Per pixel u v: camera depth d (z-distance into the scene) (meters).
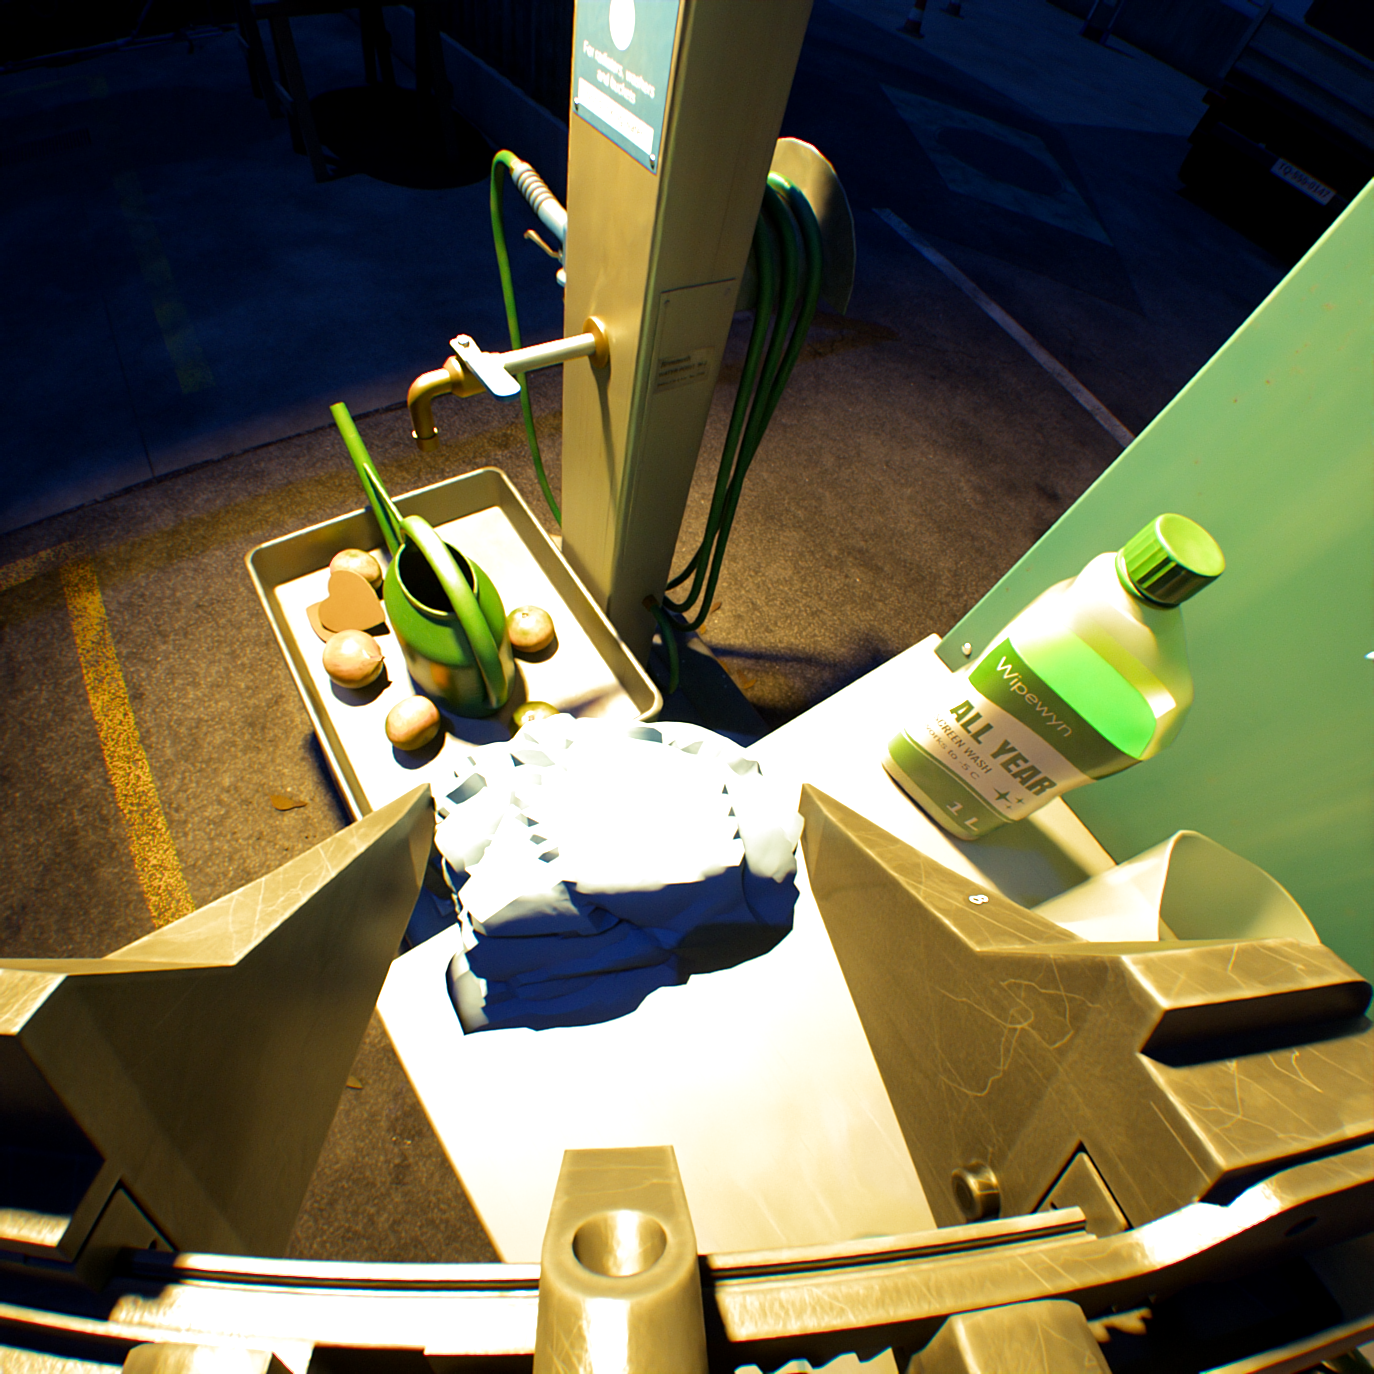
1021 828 0.450
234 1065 0.065
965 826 0.413
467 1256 0.948
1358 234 0.207
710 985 0.364
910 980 0.087
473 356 0.541
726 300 0.593
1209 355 3.119
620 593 0.954
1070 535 0.373
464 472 1.746
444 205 2.443
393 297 2.083
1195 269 3.799
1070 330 2.883
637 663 0.916
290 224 2.219
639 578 0.950
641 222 0.498
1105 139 5.149
